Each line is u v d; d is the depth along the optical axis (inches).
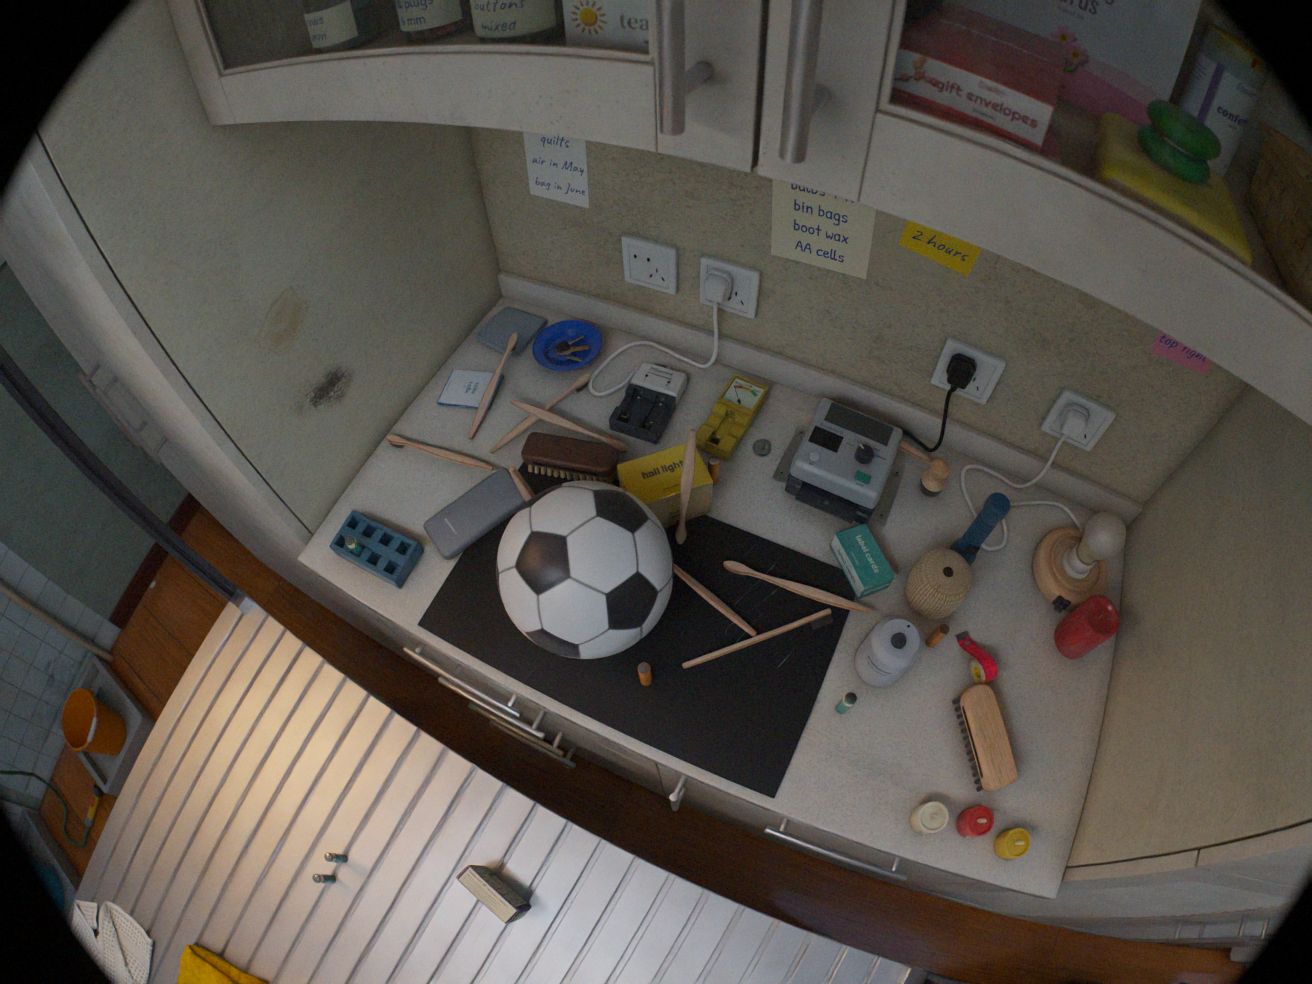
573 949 27.58
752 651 29.87
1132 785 21.70
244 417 25.76
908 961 47.60
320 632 65.35
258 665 35.16
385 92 13.84
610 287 38.37
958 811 25.60
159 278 18.40
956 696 28.48
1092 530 27.51
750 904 51.68
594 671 29.44
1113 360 25.85
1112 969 43.50
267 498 29.06
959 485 34.54
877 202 11.62
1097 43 12.82
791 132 9.49
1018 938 47.43
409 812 31.55
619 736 27.99
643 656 29.81
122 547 62.02
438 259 34.90
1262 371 9.27
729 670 29.42
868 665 27.70
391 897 28.48
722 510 33.88
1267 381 9.34
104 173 13.82
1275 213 11.09
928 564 28.98
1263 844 11.71
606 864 30.08
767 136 11.45
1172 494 28.03
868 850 34.11
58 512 50.61
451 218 34.30
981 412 33.02
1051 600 30.47
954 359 30.28
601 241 35.46
